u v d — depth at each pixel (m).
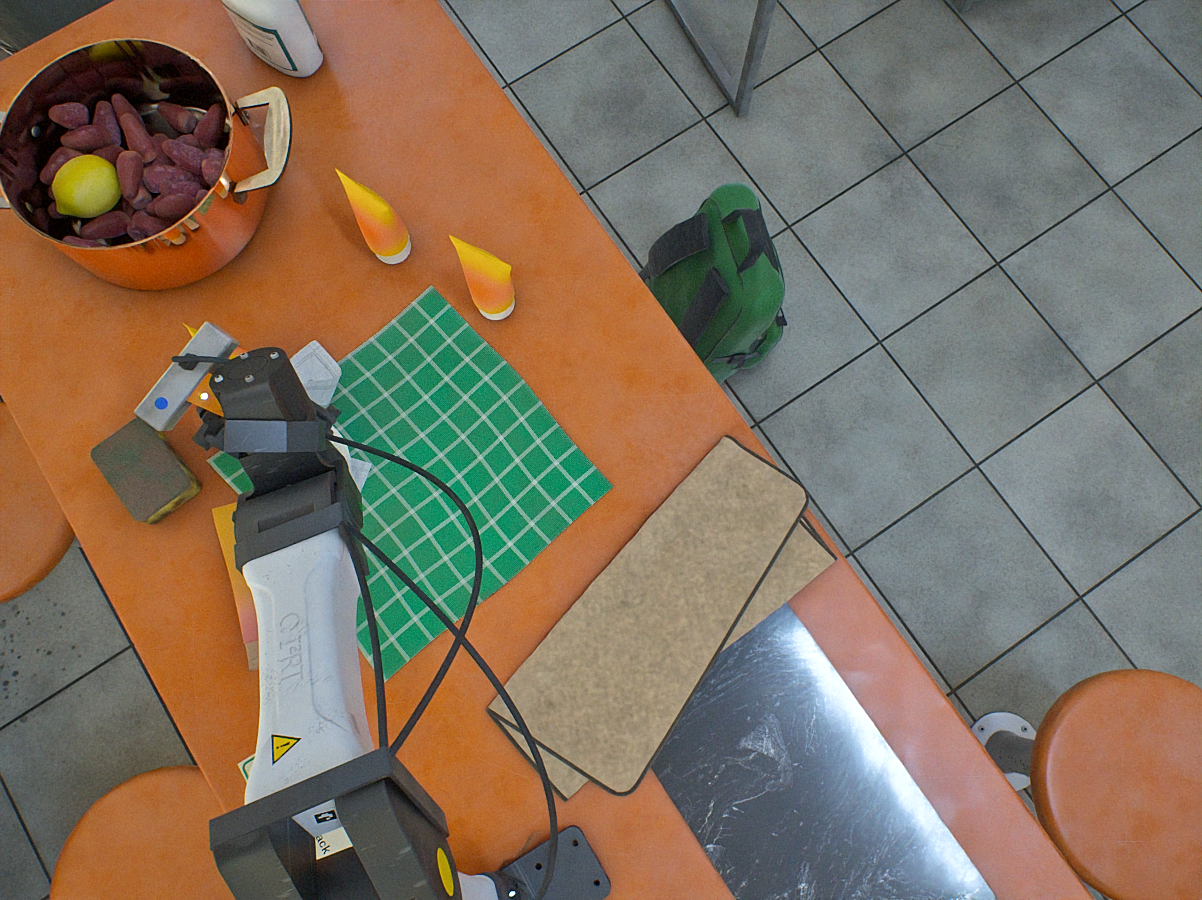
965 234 1.795
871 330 1.750
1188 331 1.744
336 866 0.485
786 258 1.786
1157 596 1.627
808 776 0.850
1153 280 1.769
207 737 0.866
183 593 0.898
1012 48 1.893
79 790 1.564
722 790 0.848
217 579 0.901
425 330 0.959
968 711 1.584
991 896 0.825
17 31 1.593
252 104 0.919
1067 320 1.751
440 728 0.866
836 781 0.849
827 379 1.727
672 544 0.901
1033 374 1.726
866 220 1.804
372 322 0.963
